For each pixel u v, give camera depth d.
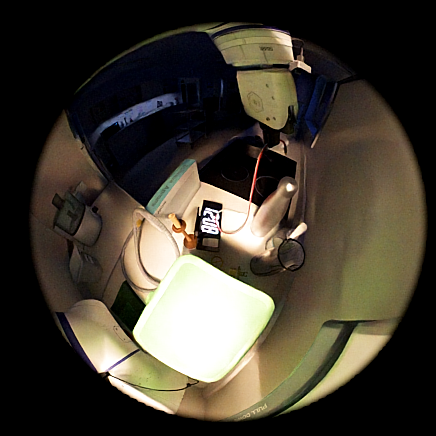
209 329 0.142
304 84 0.638
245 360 0.172
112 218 0.422
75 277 0.132
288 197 0.224
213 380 0.073
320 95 0.625
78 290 0.150
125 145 1.820
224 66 1.788
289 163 0.709
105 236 0.374
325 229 0.258
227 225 0.444
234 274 0.364
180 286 0.175
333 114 0.256
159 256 0.372
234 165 0.636
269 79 0.058
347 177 0.197
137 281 0.317
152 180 1.742
